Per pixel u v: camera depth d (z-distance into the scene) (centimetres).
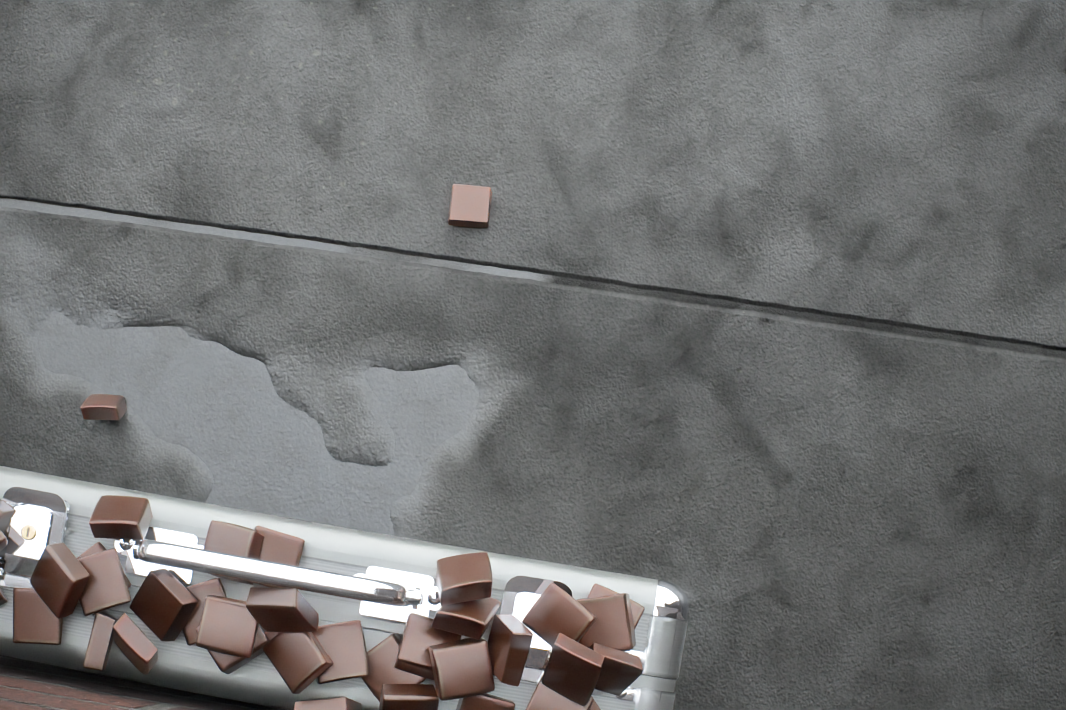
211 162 145.1
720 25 146.4
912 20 146.5
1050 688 140.7
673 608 104.2
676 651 104.4
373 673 102.5
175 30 146.3
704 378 143.3
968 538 142.0
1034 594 141.5
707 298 144.0
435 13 146.4
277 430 142.9
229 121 145.5
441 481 142.5
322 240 144.5
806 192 144.9
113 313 143.8
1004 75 146.0
